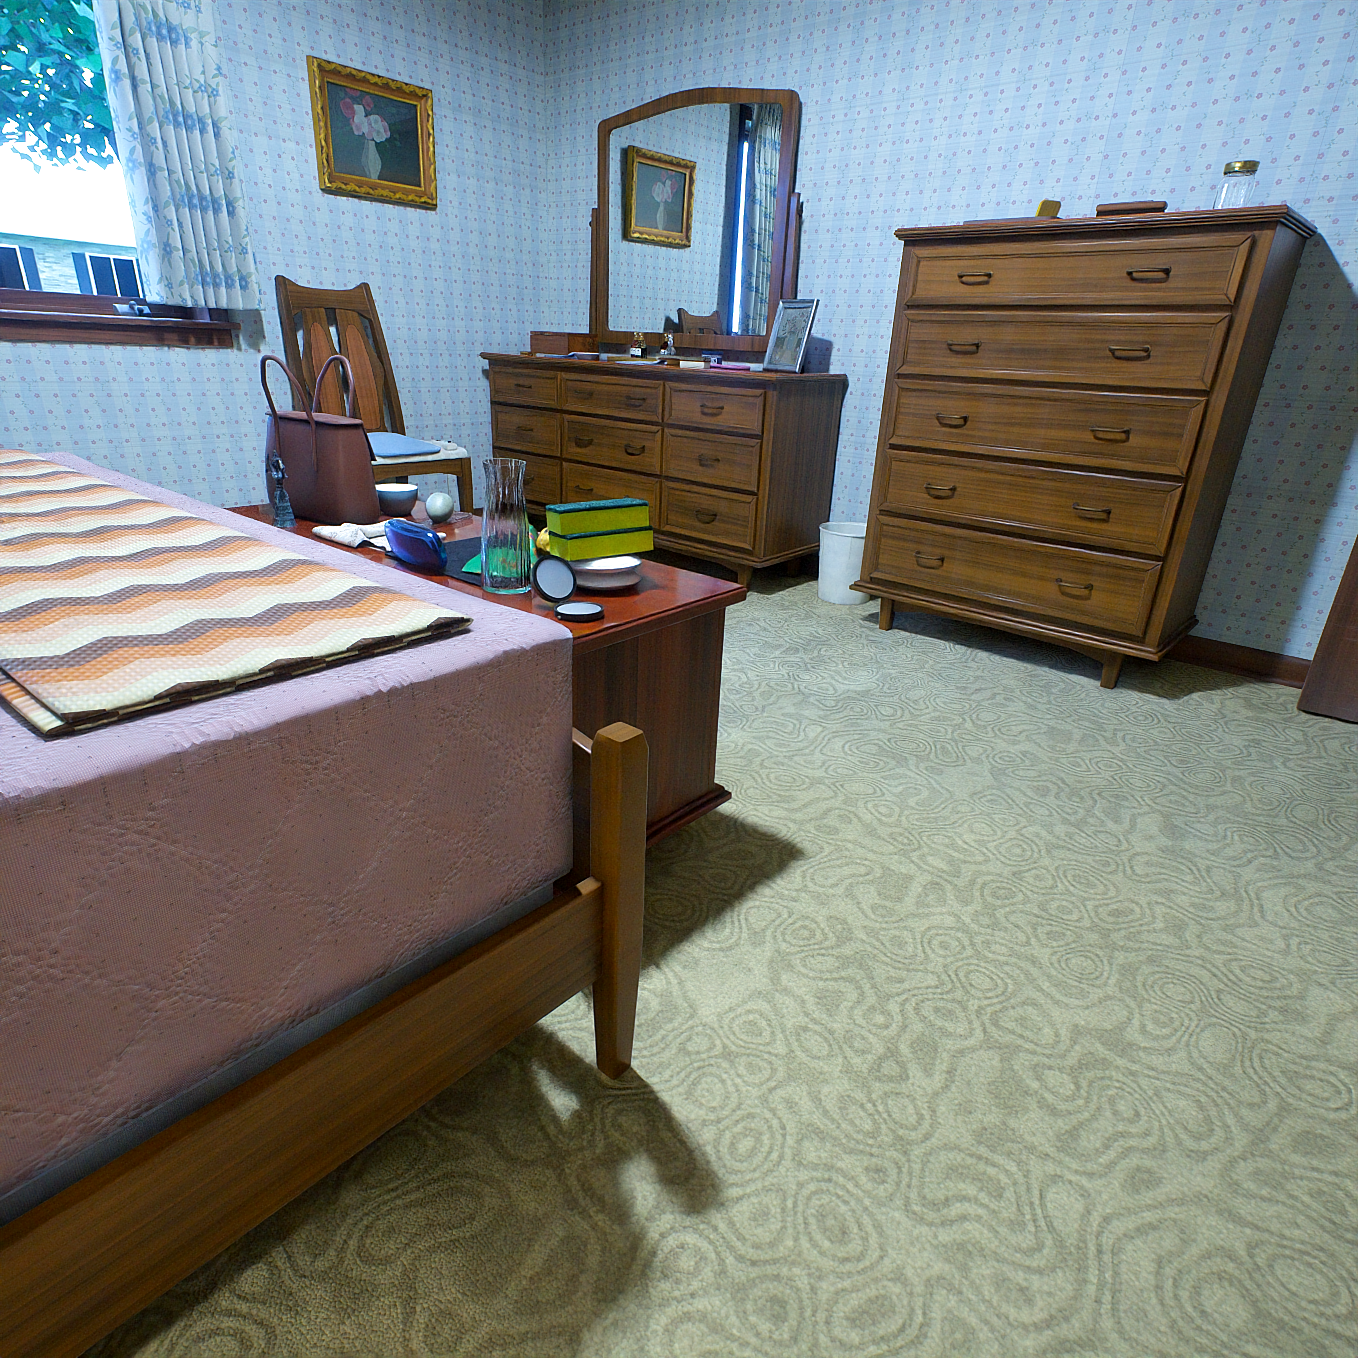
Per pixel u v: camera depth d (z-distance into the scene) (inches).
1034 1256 37.48
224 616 33.89
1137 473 91.11
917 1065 46.70
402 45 132.61
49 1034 24.55
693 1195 39.24
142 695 26.49
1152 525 90.96
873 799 73.28
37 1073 24.61
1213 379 84.87
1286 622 101.67
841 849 65.90
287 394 133.18
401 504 74.09
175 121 108.38
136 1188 26.57
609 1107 43.37
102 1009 25.46
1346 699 92.06
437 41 136.42
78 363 112.79
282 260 127.66
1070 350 91.74
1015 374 95.63
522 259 158.26
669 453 130.92
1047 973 53.97
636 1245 37.07
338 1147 32.29
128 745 24.65
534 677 34.88
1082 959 55.36
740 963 53.52
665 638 54.65
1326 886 64.34
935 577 108.09
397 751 30.67
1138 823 71.49
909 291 100.87
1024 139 106.39
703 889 60.44
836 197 123.33
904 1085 45.42
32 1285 25.04
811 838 67.16
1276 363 96.19
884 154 117.55
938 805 72.80
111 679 27.69
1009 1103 44.71
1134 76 98.04
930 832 68.74
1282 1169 42.13
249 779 26.88
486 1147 41.08
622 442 136.80
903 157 116.05
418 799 31.93
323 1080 30.84
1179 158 97.21
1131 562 92.94
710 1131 42.33
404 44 132.80
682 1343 33.70
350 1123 32.40
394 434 134.48
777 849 65.53
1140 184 100.04
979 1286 36.20
